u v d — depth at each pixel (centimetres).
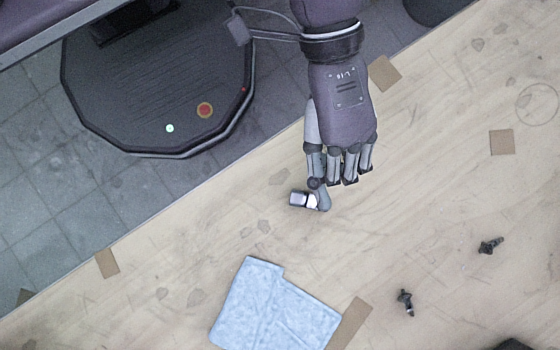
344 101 44.9
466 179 72.4
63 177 160.7
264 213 72.3
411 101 72.8
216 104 135.8
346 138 45.6
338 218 72.3
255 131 161.1
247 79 136.3
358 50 43.8
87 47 136.5
